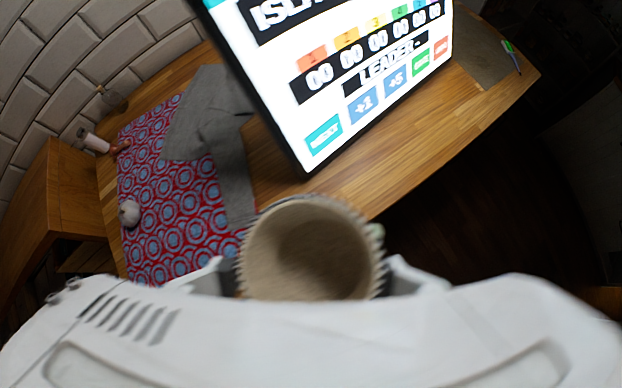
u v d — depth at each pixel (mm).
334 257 180
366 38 239
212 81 421
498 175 1203
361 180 342
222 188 352
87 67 321
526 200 1130
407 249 1152
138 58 407
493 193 1176
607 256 769
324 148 317
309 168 326
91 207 431
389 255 1154
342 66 248
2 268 258
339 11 197
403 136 356
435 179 1243
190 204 352
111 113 452
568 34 656
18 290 262
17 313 439
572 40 690
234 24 155
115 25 298
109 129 436
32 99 248
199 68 445
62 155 380
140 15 322
